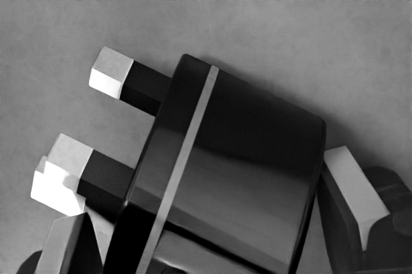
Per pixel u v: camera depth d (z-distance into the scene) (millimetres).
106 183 135
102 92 166
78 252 142
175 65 158
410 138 151
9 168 181
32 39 165
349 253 122
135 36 158
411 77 146
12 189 184
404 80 146
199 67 147
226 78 148
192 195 130
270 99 147
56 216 184
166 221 128
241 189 131
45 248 144
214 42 154
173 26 155
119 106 166
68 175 135
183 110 138
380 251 106
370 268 102
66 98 169
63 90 168
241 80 150
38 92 170
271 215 130
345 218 120
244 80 155
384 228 112
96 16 158
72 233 147
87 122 170
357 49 146
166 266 135
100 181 135
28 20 163
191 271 133
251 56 153
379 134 152
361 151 155
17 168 181
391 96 148
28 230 188
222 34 152
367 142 154
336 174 137
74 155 137
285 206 131
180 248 130
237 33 151
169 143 133
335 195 129
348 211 122
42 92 170
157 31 156
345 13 144
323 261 169
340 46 147
